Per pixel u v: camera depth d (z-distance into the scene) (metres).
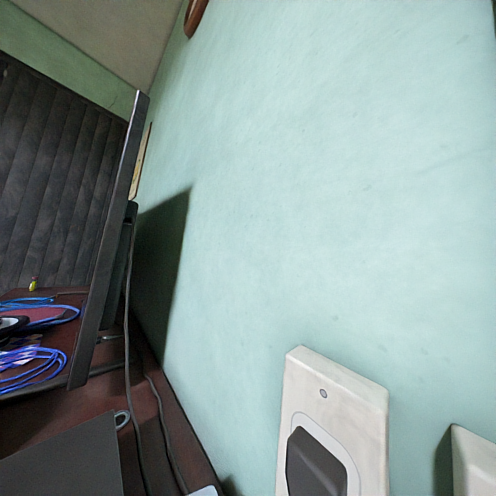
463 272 0.106
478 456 0.080
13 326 0.393
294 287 0.189
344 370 0.135
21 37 1.470
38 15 1.502
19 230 1.461
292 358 0.145
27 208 1.494
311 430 0.124
